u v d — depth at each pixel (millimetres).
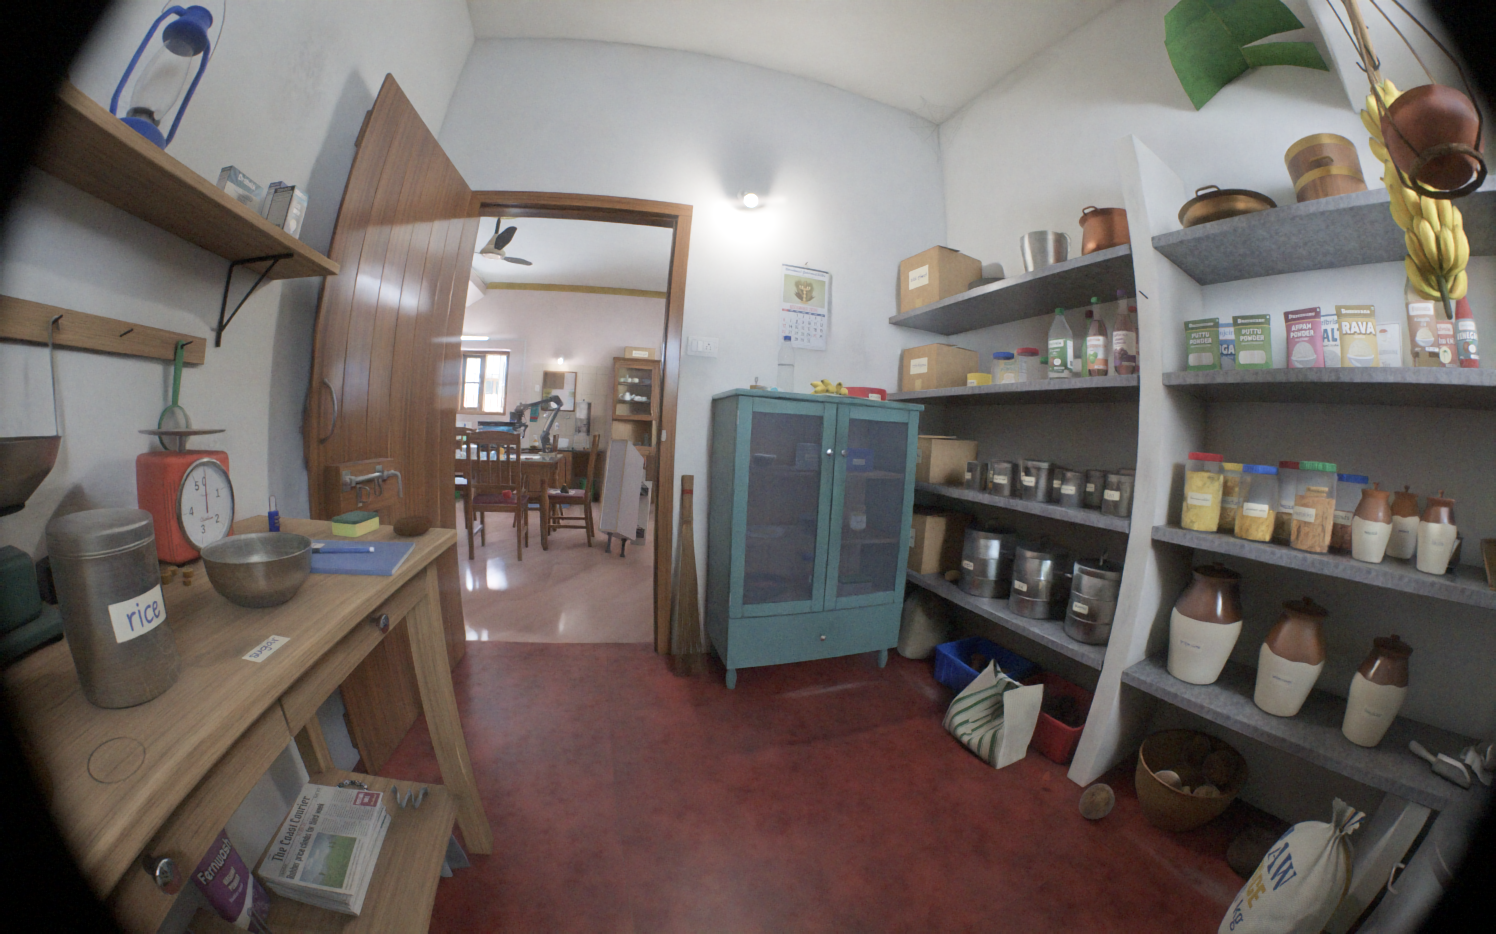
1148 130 1166
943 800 1140
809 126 2146
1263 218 637
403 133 931
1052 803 1042
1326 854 234
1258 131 743
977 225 2205
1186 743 946
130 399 279
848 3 1508
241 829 346
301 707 299
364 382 1033
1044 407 1855
